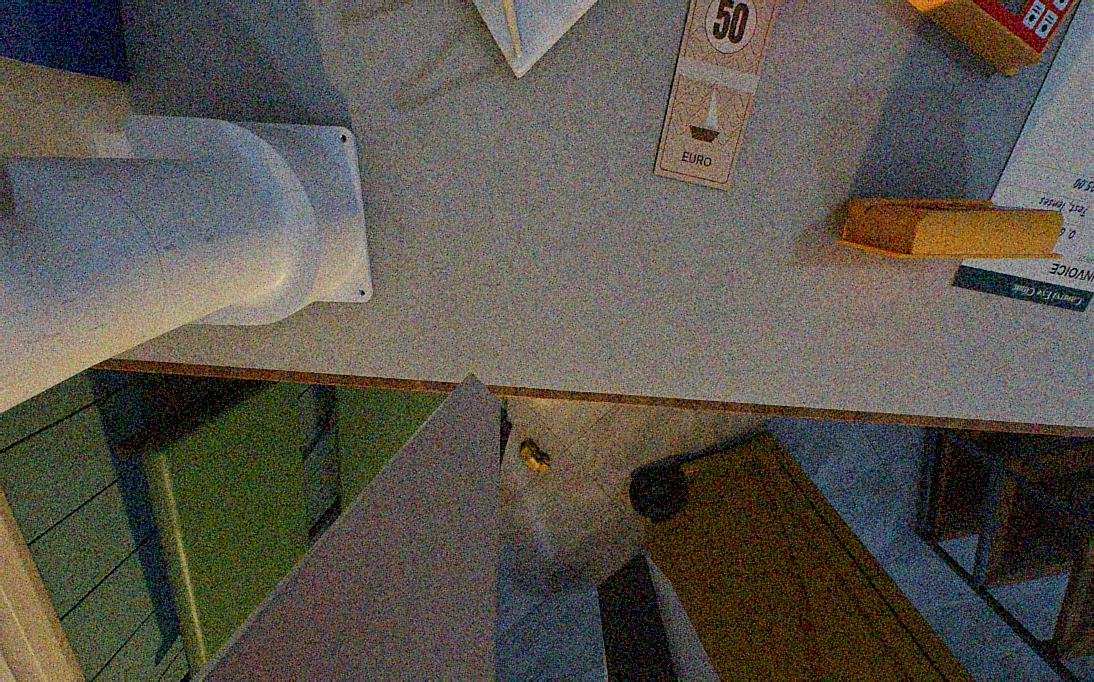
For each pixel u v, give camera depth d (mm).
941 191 354
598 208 352
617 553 1678
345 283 362
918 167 347
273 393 686
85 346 160
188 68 312
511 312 379
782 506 1238
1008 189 353
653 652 54
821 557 1073
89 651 555
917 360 405
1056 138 341
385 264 363
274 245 265
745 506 1303
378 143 332
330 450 1196
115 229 170
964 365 408
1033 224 290
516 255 363
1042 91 330
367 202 346
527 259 364
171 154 262
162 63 311
